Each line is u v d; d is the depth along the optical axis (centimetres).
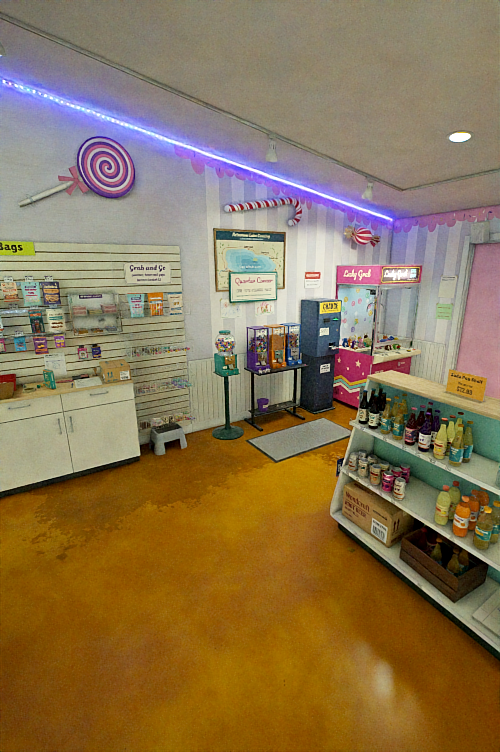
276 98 250.6
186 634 190.1
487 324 438.5
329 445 392.7
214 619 198.1
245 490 313.9
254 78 231.3
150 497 305.3
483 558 175.0
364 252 503.0
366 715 154.9
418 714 155.1
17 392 301.3
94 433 327.8
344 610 202.7
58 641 187.1
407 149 300.5
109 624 195.9
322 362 467.3
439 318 481.6
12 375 316.5
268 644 184.7
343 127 278.2
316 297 477.7
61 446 315.7
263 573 227.9
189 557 241.1
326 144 310.3
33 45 226.7
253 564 234.9
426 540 221.1
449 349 475.0
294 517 279.1
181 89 254.6
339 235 472.9
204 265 387.3
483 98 221.8
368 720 153.2
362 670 172.3
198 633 190.6
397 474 226.7
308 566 232.9
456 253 449.8
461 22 168.7
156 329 375.0
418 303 504.7
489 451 197.2
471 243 433.6
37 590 217.2
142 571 230.2
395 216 500.7
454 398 203.8
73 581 223.2
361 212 482.9
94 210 322.2
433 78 209.6
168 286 370.8
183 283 380.1
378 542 235.1
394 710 156.6
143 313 341.2
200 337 405.0
